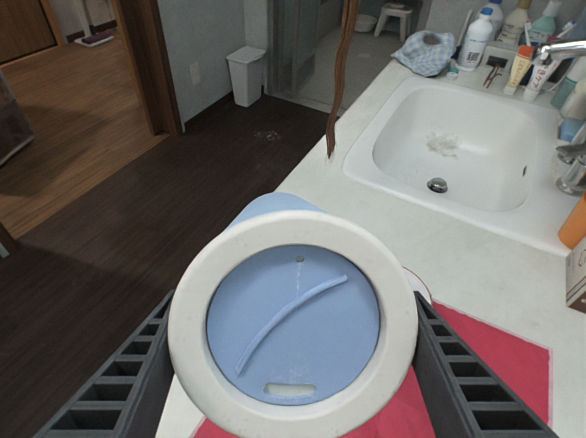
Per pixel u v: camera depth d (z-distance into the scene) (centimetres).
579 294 50.8
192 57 202.3
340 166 74.6
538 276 56.8
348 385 14.2
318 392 14.1
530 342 48.8
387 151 96.2
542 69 94.7
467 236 62.2
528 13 161.9
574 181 68.6
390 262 12.7
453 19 176.9
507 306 52.7
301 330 13.6
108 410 10.1
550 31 149.4
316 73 284.0
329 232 12.4
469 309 52.1
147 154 202.2
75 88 252.0
